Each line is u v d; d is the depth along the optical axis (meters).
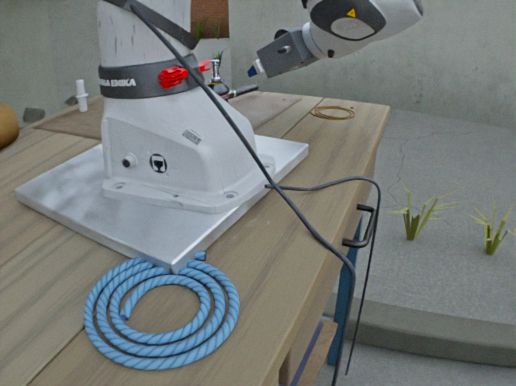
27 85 0.751
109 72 0.385
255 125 0.676
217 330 0.273
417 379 1.032
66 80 0.863
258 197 0.437
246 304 0.298
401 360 1.110
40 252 0.352
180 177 0.404
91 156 0.529
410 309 1.173
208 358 0.249
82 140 0.648
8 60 0.681
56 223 0.404
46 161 0.569
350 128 0.660
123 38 0.367
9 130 0.627
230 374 0.237
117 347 0.253
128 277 0.320
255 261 0.347
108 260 0.346
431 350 1.086
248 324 0.279
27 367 0.223
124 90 0.387
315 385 1.054
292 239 0.376
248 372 0.238
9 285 0.302
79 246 0.365
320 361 0.906
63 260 0.343
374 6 0.446
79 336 0.259
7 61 0.679
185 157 0.390
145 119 0.391
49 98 0.824
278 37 0.638
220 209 0.387
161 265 0.325
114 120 0.400
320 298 0.438
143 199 0.404
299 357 0.394
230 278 0.326
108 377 0.227
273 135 0.632
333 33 0.485
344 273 0.941
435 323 1.104
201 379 0.232
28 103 0.766
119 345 0.248
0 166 0.561
